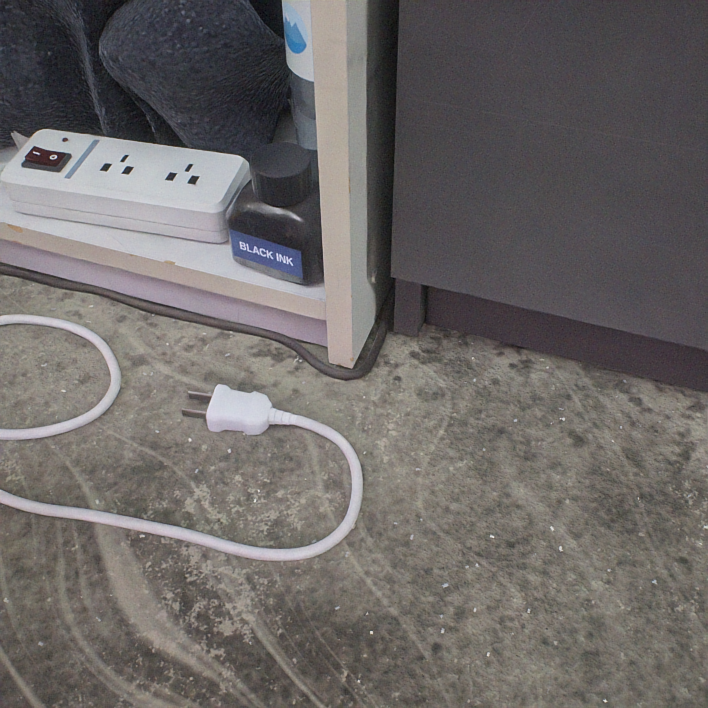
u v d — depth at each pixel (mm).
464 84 352
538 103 347
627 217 373
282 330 507
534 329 489
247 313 507
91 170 493
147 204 479
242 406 459
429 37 342
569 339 485
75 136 518
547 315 477
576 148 356
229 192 481
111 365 493
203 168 494
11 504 430
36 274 548
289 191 432
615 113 338
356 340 483
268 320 505
